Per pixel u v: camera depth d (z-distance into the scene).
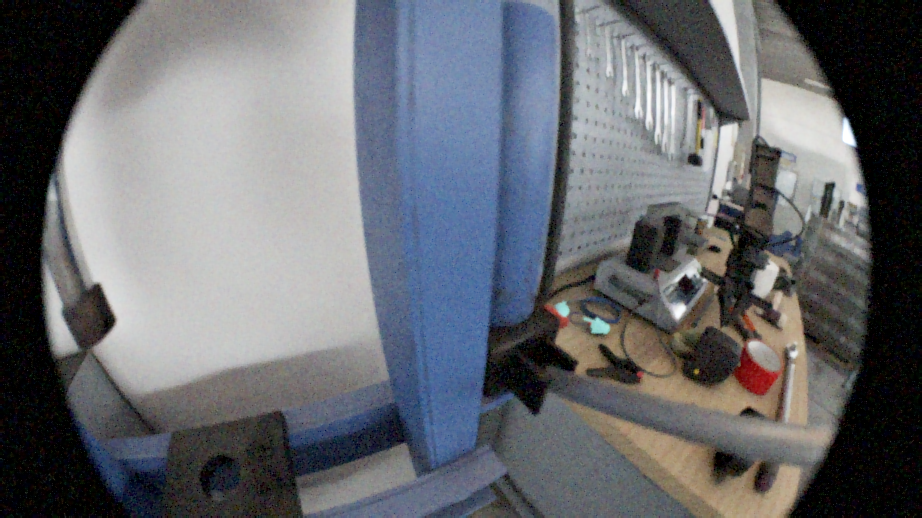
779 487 0.109
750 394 0.271
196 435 0.188
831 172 1.934
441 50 0.092
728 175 1.789
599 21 0.405
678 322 0.439
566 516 0.526
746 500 0.128
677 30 0.435
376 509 0.185
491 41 0.100
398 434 0.338
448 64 0.096
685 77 0.688
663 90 0.624
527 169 0.166
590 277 0.654
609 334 0.469
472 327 0.167
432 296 0.141
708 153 1.099
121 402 0.208
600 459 0.414
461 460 0.239
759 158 0.346
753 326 0.396
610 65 0.471
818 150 2.958
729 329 0.434
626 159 0.627
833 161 1.792
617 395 0.141
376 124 0.123
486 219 0.139
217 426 0.209
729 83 0.609
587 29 0.371
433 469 0.229
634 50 0.457
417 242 0.125
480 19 0.092
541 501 0.626
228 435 0.204
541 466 0.599
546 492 0.596
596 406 0.151
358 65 0.138
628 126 0.583
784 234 0.815
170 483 0.121
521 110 0.149
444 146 0.112
